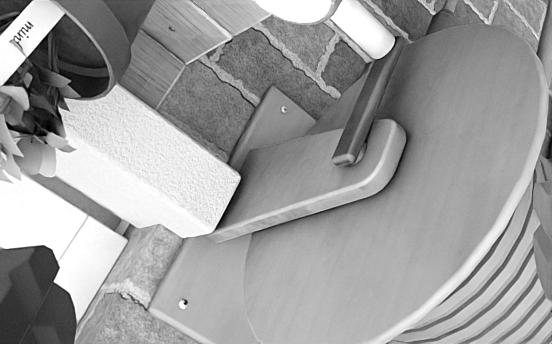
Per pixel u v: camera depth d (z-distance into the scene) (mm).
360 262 446
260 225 558
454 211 411
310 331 436
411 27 900
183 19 566
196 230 577
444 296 377
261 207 557
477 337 471
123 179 542
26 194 573
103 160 528
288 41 749
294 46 753
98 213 667
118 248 613
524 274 459
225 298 602
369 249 448
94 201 667
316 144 561
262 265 537
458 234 395
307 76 754
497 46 499
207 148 645
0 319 78
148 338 561
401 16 892
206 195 576
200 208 569
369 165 476
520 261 455
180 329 570
